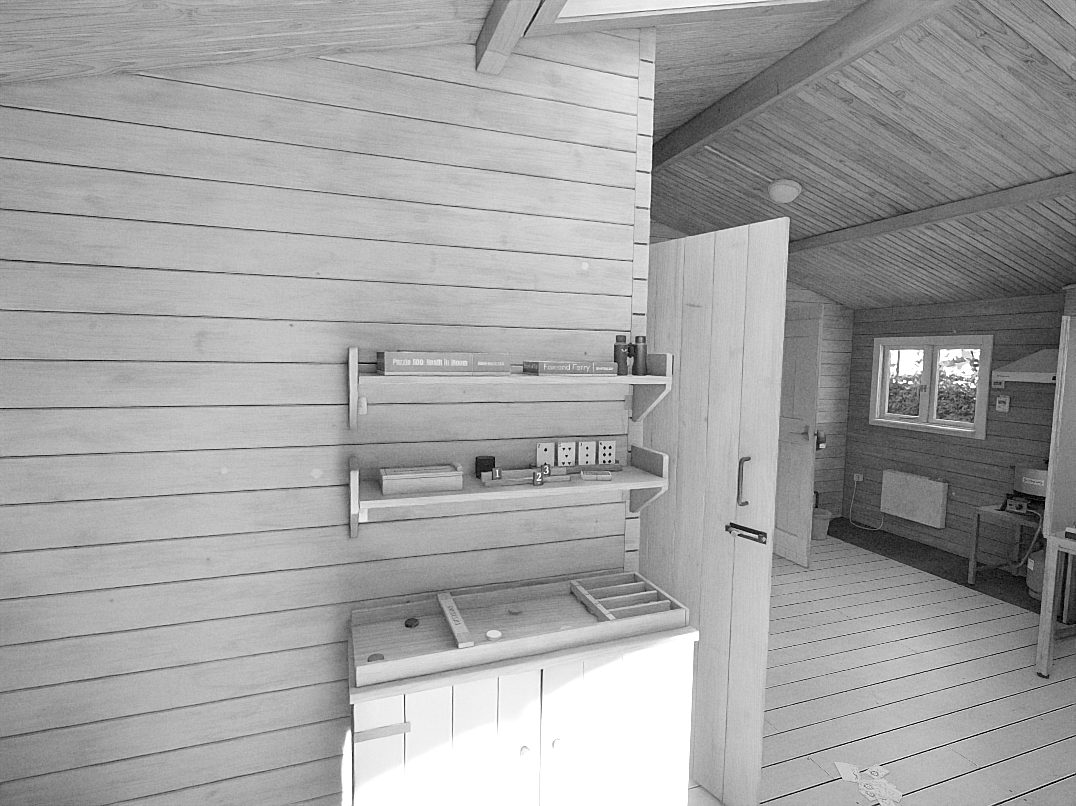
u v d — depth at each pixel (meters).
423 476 1.452
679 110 2.796
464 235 1.625
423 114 1.559
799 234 4.091
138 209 1.354
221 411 1.449
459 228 1.618
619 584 1.834
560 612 1.641
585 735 1.479
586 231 1.753
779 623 3.293
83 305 1.332
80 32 1.142
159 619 1.439
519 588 1.711
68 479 1.349
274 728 1.555
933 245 3.690
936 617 3.405
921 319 4.772
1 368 1.289
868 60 2.298
